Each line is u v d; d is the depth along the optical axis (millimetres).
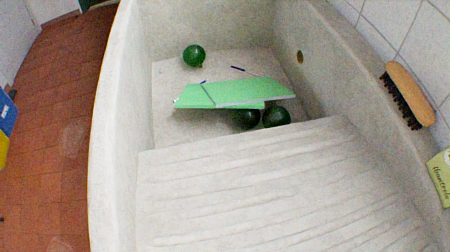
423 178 285
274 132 478
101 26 2018
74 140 1295
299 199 352
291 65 744
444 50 258
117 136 341
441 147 307
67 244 942
